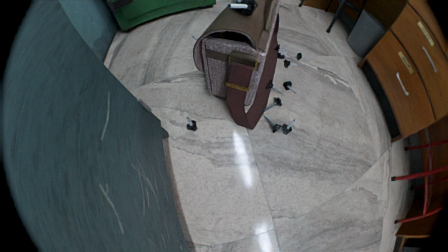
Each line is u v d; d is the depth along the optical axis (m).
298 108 0.474
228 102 0.366
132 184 0.152
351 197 0.358
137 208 0.141
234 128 0.443
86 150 0.088
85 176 0.077
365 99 0.513
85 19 0.317
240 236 0.330
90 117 0.102
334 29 0.722
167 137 0.424
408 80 0.255
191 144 0.422
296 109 0.473
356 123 0.463
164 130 0.397
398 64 0.292
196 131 0.436
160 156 0.279
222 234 0.331
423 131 0.290
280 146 0.427
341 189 0.373
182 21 0.646
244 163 0.407
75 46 0.071
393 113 0.421
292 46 0.591
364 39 0.514
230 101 0.358
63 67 0.059
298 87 0.506
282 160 0.412
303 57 0.549
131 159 0.169
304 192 0.376
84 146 0.086
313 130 0.447
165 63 0.531
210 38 0.259
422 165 0.267
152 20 0.669
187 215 0.348
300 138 0.437
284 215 0.352
